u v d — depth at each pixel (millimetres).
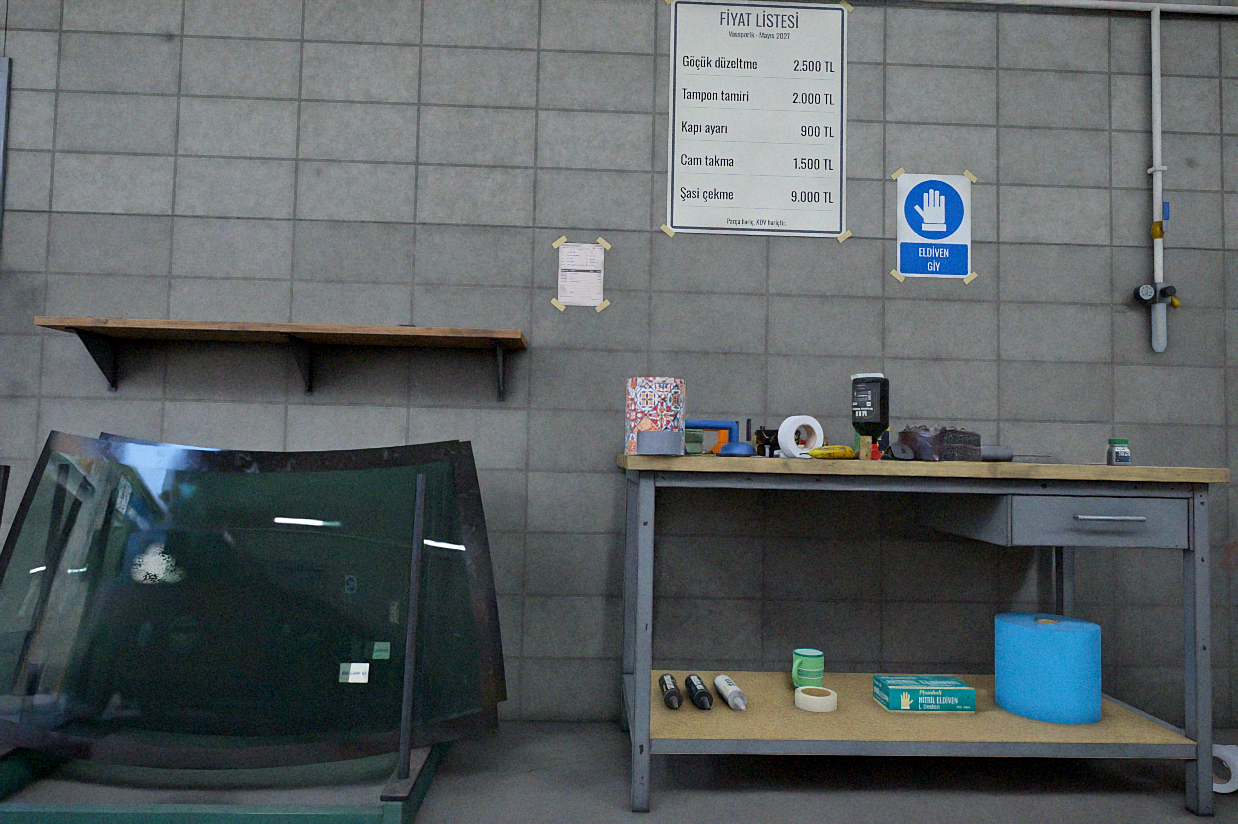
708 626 2533
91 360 2506
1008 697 2143
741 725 1983
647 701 1894
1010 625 2146
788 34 2636
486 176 2579
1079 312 2627
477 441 2536
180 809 1694
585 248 2577
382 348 2540
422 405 2536
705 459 1897
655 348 2571
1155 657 2579
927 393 2595
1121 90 2670
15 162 2528
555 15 2613
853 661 2544
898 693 2105
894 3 2657
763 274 2596
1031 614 2282
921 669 2551
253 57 2571
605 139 2599
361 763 2133
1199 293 2645
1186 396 2626
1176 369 2629
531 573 2522
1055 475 1925
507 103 2593
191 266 2531
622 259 2582
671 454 1963
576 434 2548
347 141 2569
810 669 2267
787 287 2596
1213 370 2633
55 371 2500
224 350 2522
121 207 2533
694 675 2245
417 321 2548
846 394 2586
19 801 1864
